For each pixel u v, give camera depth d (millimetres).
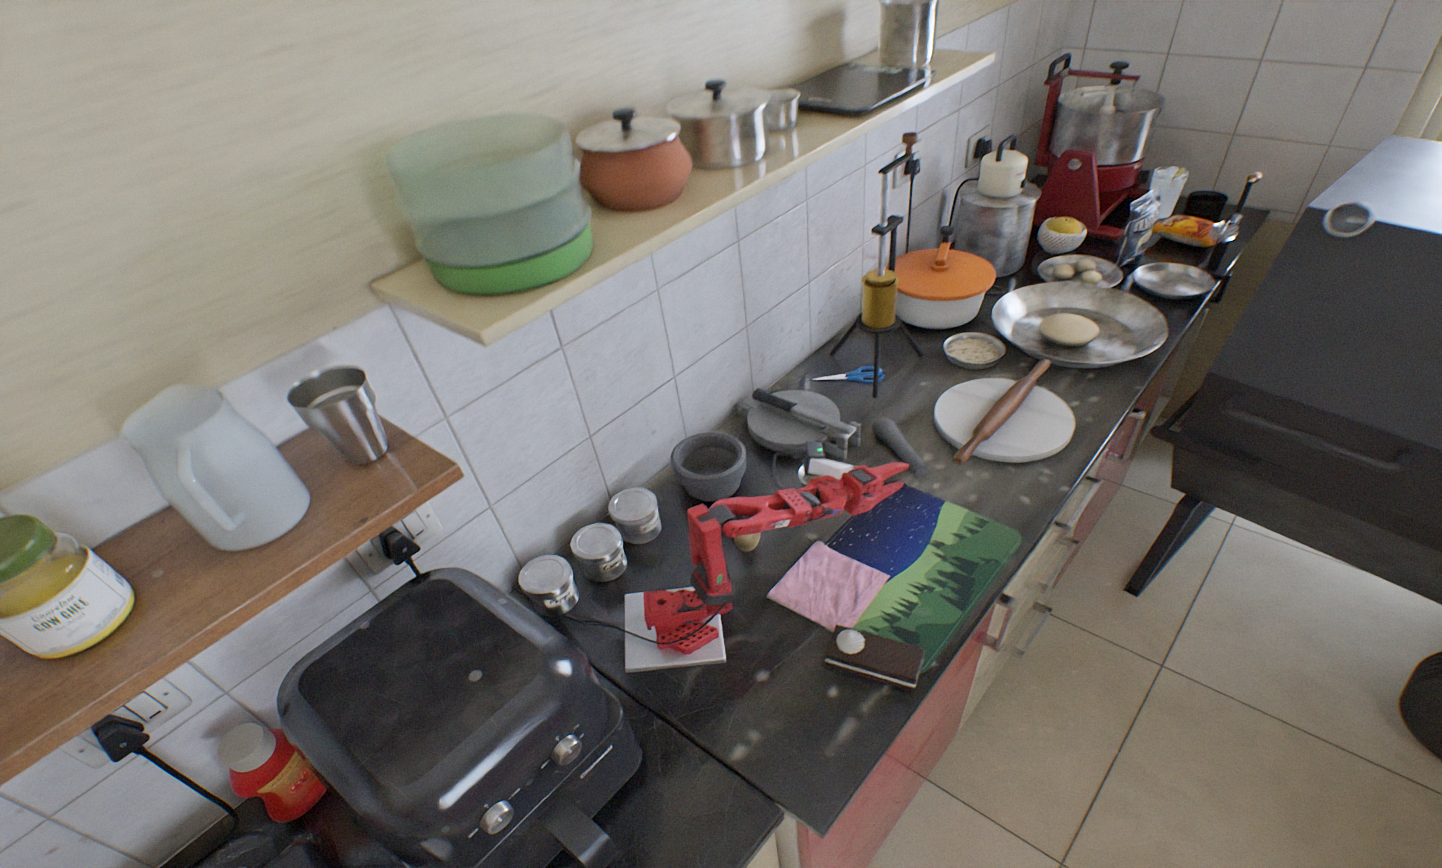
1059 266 1773
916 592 1129
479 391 1006
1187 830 1540
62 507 688
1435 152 1475
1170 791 1603
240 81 661
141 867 909
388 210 813
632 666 1069
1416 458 1293
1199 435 1578
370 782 689
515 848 787
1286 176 1882
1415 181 1388
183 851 938
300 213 746
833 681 1031
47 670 607
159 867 926
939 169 1765
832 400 1518
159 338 697
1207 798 1583
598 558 1160
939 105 1637
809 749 959
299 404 740
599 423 1219
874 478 1069
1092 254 1864
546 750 752
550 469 1176
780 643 1088
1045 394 1415
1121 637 1905
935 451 1369
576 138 880
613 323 1147
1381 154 1493
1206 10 1779
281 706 773
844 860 1225
